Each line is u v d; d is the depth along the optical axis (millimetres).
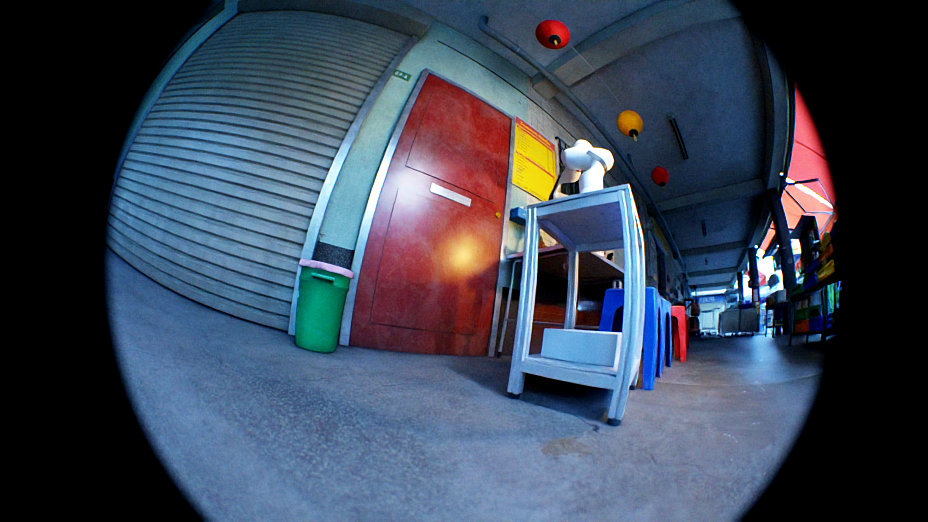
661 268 5497
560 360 679
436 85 1500
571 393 746
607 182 3131
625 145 3125
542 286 1913
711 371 737
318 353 745
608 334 594
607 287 2200
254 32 520
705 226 4451
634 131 1710
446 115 1513
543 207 783
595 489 203
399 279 1226
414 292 1265
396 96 1340
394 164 1272
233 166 710
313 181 1014
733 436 151
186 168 472
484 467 293
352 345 1045
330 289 812
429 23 1312
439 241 1385
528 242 799
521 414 549
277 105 849
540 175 2085
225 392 216
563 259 1474
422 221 1336
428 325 1287
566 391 774
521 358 698
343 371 645
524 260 789
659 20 743
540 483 244
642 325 772
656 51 1262
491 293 1563
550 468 286
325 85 1021
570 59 1778
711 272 7613
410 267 1268
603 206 635
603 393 721
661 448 262
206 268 614
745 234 3759
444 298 1362
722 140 1832
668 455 226
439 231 1392
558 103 2667
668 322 1186
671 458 212
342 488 168
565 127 2614
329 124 1057
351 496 159
